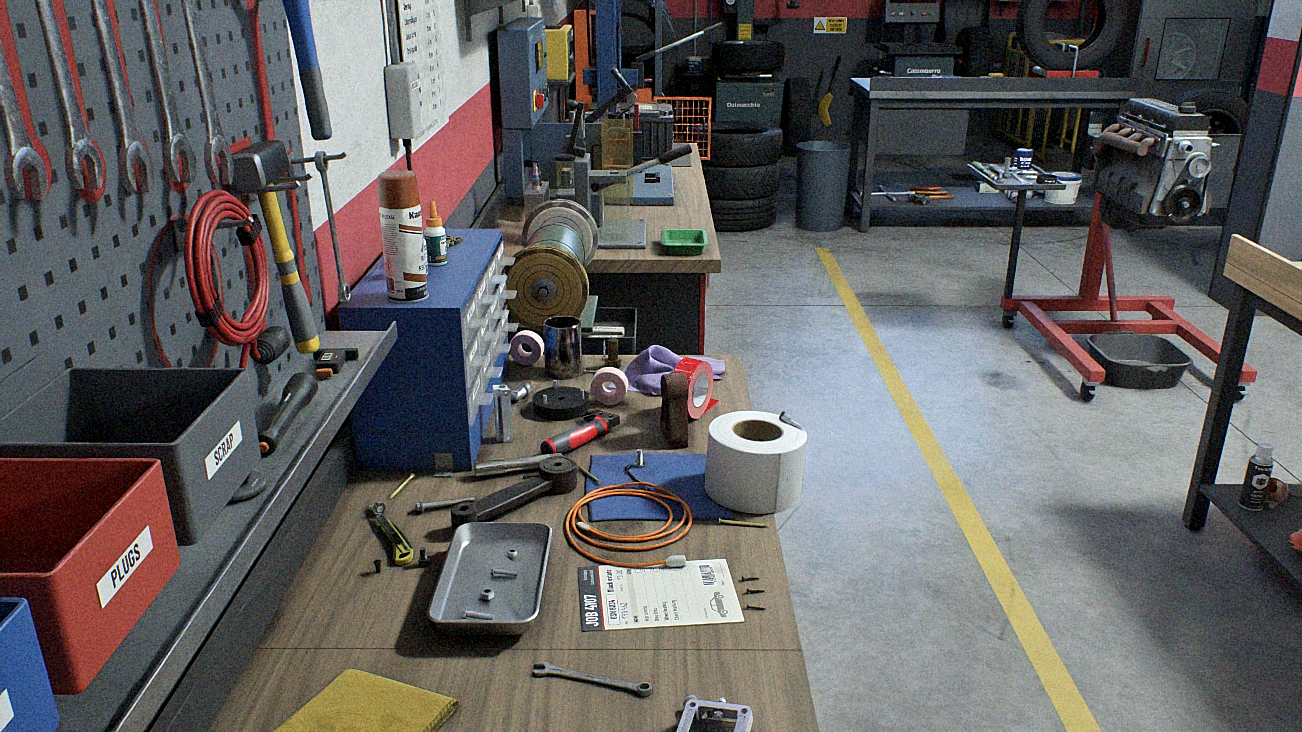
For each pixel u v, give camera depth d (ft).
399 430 5.589
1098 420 13.237
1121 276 18.923
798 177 21.718
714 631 4.365
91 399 2.884
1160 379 14.083
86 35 2.954
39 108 2.729
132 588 2.221
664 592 4.619
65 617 1.971
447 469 5.667
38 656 1.882
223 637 3.953
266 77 4.325
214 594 2.956
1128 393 14.028
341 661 4.182
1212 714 8.206
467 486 5.523
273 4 4.403
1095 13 29.094
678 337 9.789
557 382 6.824
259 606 4.301
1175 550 10.414
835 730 8.036
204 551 3.226
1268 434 12.865
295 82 5.003
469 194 9.729
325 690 3.960
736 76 29.531
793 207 23.801
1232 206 17.089
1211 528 10.805
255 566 4.402
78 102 2.662
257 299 3.719
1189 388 14.195
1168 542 10.552
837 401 13.777
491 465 5.593
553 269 7.503
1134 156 13.975
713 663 4.172
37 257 2.721
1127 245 20.852
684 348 9.831
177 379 2.860
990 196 22.380
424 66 7.565
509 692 4.010
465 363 5.861
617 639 4.315
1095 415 13.377
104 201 3.052
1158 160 13.323
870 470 11.982
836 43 31.569
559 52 13.121
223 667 3.942
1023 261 19.804
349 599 4.575
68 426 2.841
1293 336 16.057
